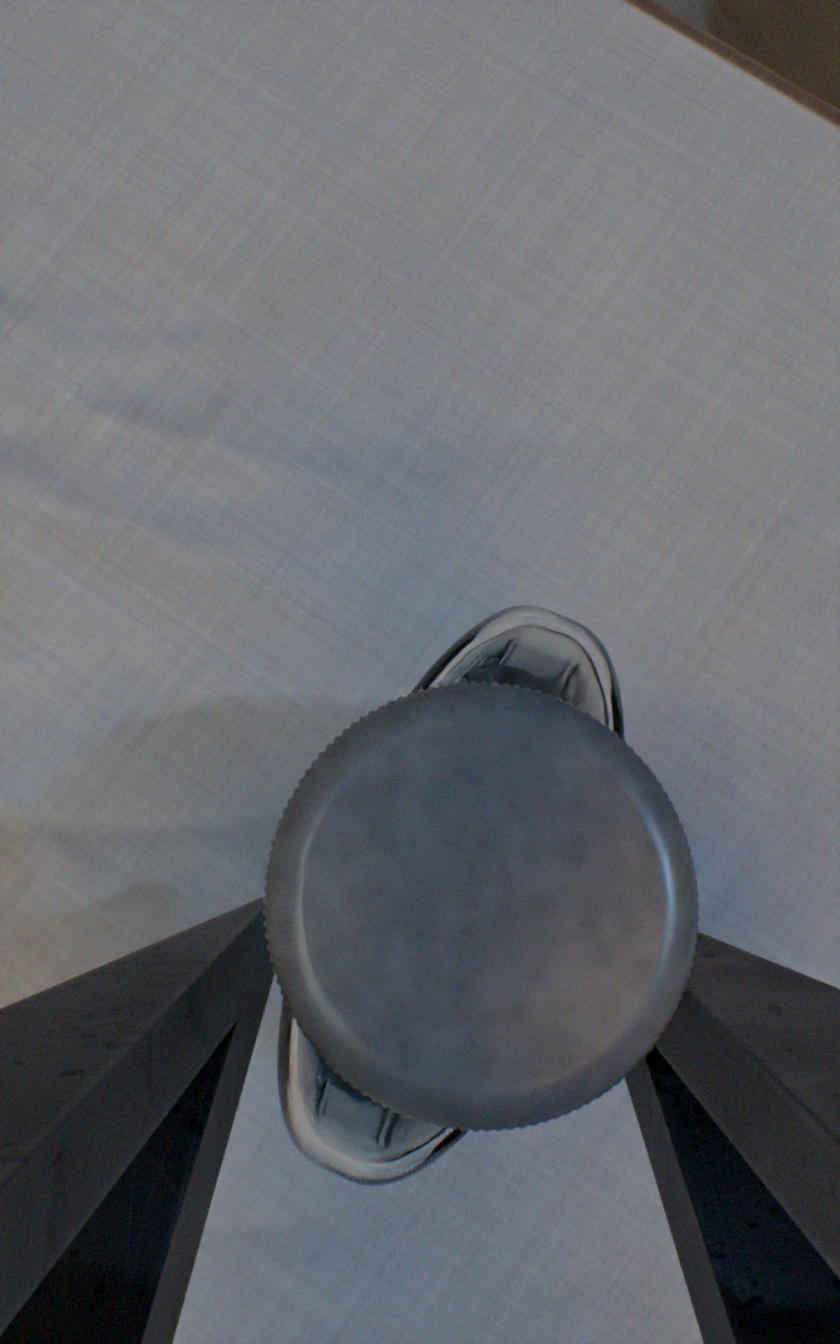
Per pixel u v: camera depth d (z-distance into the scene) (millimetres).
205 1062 113
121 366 274
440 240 279
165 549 265
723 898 249
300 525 266
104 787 255
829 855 251
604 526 265
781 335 273
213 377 273
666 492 266
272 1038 245
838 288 275
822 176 281
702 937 120
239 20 291
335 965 82
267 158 284
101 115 286
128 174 283
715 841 251
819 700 257
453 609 262
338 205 281
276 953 83
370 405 271
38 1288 101
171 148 284
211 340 275
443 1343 234
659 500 266
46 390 273
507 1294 235
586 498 266
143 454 270
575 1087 81
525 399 271
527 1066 81
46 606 263
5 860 253
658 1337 233
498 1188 239
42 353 275
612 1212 238
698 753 255
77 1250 104
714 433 269
